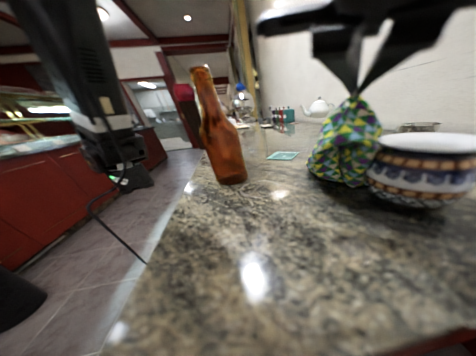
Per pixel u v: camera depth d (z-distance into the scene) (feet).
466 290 0.345
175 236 0.597
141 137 0.885
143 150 0.957
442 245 0.450
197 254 0.508
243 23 5.809
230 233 0.581
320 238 0.518
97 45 0.553
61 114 11.803
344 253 0.458
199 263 0.477
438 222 0.529
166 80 11.767
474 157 0.452
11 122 4.684
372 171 0.618
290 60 4.078
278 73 5.048
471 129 1.357
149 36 9.645
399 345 0.290
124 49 10.557
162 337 0.323
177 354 0.298
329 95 2.989
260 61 6.518
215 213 0.708
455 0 0.281
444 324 0.299
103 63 0.593
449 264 0.399
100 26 0.532
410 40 0.331
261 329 0.319
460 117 1.401
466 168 0.457
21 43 9.342
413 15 0.308
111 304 2.663
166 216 4.916
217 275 0.435
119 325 0.350
